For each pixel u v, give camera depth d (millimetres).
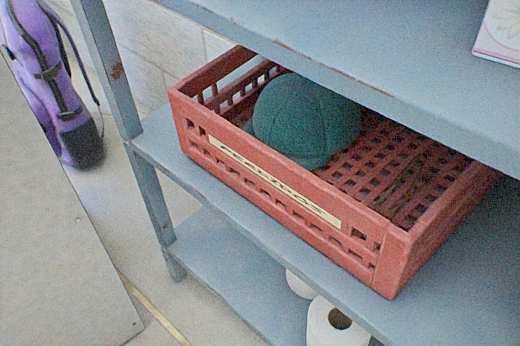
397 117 362
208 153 749
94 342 1036
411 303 606
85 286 907
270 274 1029
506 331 577
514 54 356
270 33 417
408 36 399
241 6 450
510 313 591
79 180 1470
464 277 625
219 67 745
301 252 664
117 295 985
